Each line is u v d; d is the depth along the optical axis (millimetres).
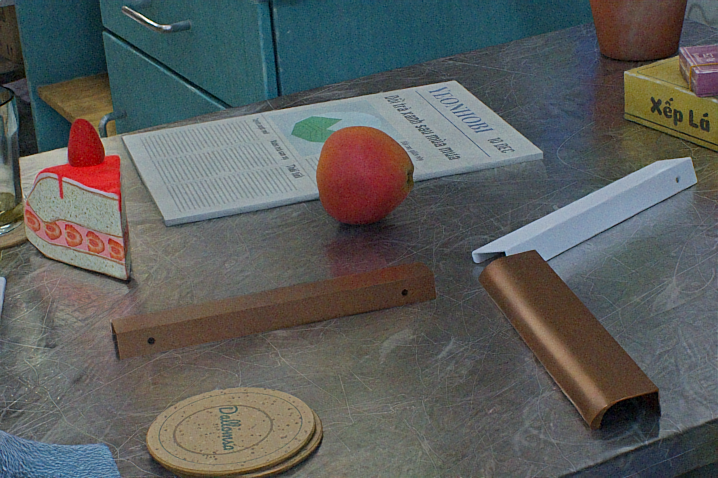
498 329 1002
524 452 869
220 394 937
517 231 1109
